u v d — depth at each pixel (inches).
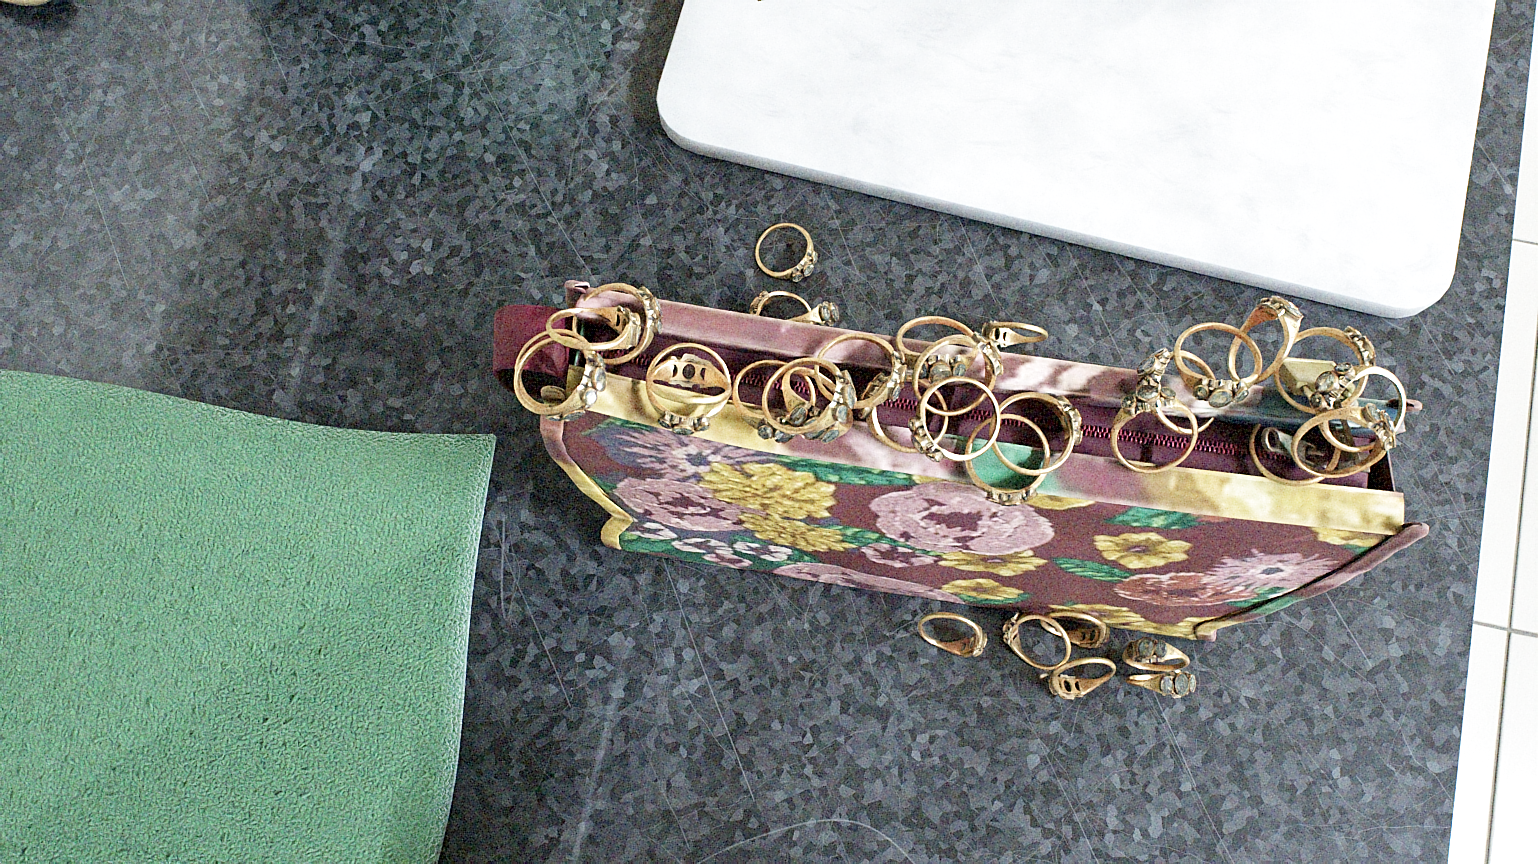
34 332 18.19
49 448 17.60
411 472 17.47
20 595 17.20
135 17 19.31
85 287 18.34
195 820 16.52
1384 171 18.07
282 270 18.37
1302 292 17.90
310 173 18.70
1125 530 13.31
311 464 17.51
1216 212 17.96
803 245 18.37
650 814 16.62
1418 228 17.87
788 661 17.05
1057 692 16.61
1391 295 17.66
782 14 18.72
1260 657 17.00
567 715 16.92
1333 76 18.41
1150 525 13.05
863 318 18.12
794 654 17.07
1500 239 18.29
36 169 18.76
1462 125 18.22
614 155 18.72
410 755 16.62
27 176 18.74
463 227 18.49
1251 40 18.55
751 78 18.50
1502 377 52.86
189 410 17.69
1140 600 15.42
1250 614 15.47
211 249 18.45
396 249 18.42
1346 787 16.61
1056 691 16.64
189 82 19.05
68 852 16.45
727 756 16.78
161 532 17.30
